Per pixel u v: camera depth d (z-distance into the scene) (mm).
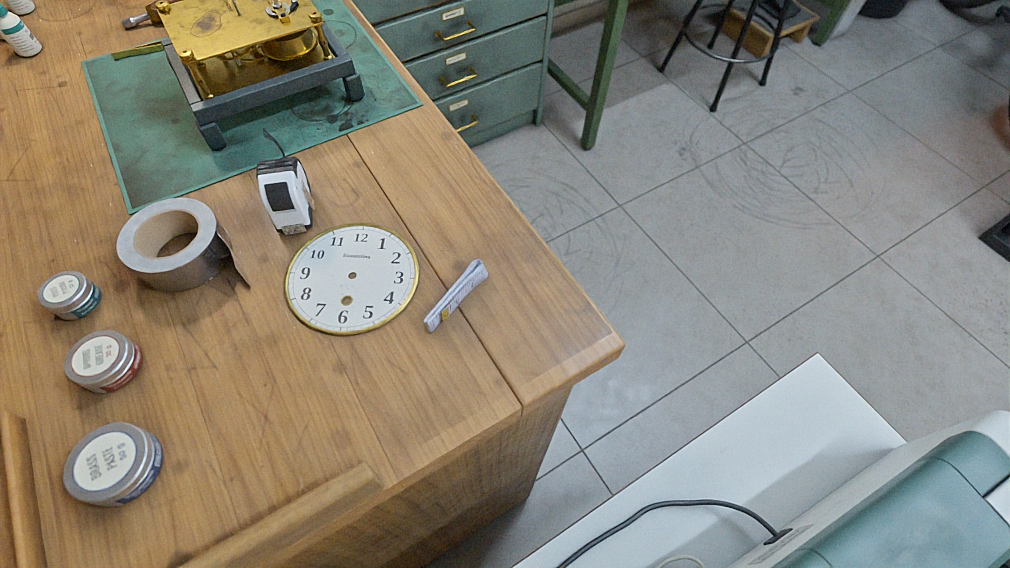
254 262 545
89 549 403
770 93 2095
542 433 733
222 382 476
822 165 1892
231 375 480
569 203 1769
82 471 408
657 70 2155
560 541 559
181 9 597
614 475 1308
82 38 733
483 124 1794
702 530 568
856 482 560
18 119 646
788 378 663
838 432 628
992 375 1476
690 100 2061
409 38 1390
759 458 610
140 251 511
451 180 611
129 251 503
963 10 2444
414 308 521
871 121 2023
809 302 1587
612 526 568
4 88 675
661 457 1334
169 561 400
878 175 1873
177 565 399
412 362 491
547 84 2090
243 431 453
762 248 1690
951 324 1560
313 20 588
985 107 2083
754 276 1632
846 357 1494
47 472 432
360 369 486
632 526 568
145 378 476
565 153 1892
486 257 555
